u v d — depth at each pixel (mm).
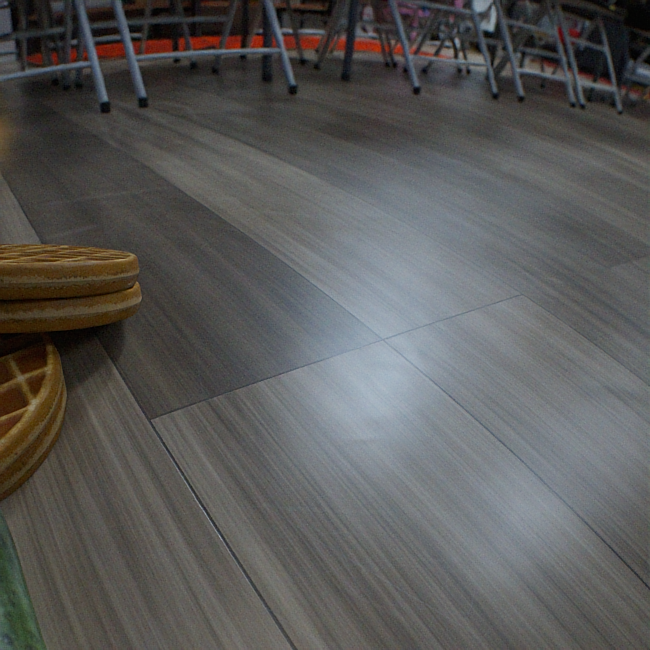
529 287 429
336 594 226
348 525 252
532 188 657
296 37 1541
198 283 415
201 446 289
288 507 260
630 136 1243
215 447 289
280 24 3273
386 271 435
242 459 283
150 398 317
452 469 276
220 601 224
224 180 601
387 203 558
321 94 1102
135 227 499
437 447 288
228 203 543
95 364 341
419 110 1032
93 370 337
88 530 250
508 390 325
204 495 266
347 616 218
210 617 219
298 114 907
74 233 493
